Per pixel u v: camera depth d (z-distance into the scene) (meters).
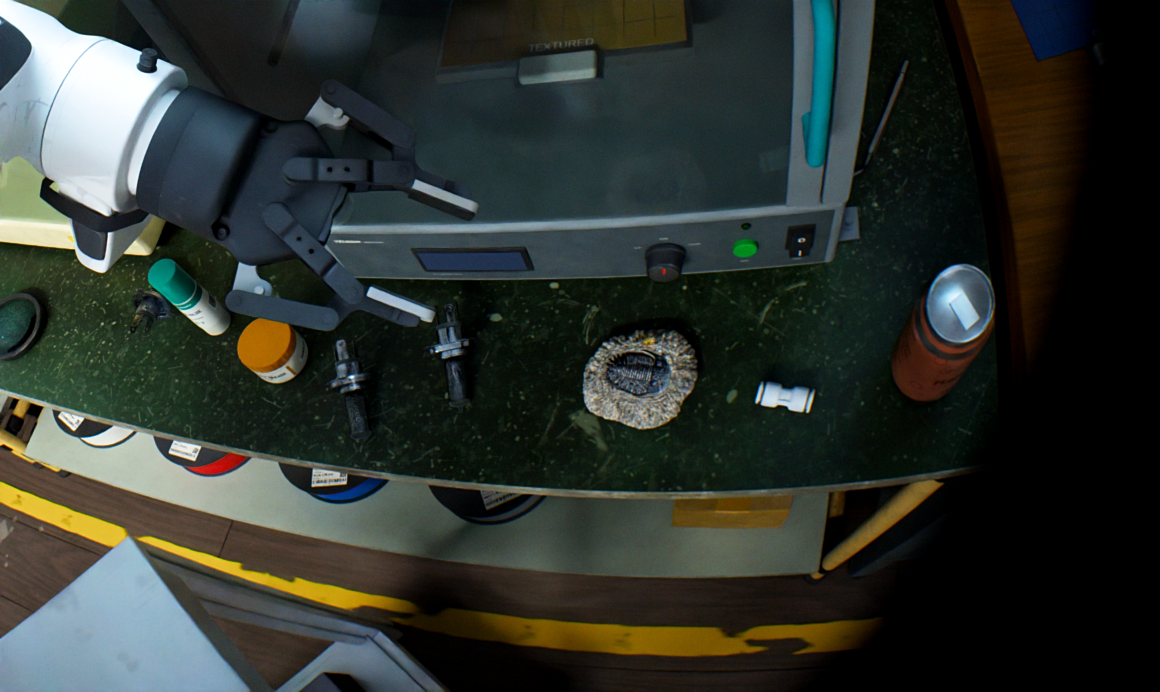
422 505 1.071
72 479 1.614
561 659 0.872
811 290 0.469
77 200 0.453
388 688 0.872
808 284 0.473
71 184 0.449
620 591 0.905
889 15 0.559
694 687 0.712
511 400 0.566
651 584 0.884
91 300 0.890
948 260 0.397
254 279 0.422
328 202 0.424
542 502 0.971
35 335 0.882
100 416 0.765
